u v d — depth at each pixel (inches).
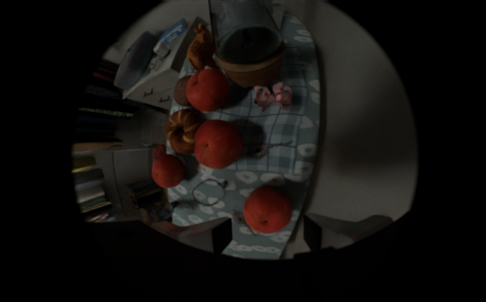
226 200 8.83
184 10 7.98
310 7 4.99
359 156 4.07
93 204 12.96
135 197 38.00
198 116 8.76
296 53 6.09
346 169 5.17
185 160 9.56
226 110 8.07
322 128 9.51
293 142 7.05
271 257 8.37
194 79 5.39
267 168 7.69
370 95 2.83
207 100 5.83
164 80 16.86
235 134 5.84
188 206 10.16
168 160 7.57
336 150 6.68
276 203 5.33
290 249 10.13
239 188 8.41
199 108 6.53
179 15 8.94
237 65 4.53
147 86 17.75
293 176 7.31
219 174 8.73
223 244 2.43
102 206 18.22
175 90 7.26
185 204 10.25
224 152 5.50
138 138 48.08
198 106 6.29
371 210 2.44
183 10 7.90
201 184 9.32
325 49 6.35
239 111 7.79
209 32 5.11
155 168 7.01
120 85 14.47
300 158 7.08
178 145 7.83
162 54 11.47
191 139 7.97
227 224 2.96
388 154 2.07
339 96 6.00
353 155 4.62
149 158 58.39
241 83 5.95
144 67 13.66
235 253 9.41
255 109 7.52
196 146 5.78
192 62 5.84
